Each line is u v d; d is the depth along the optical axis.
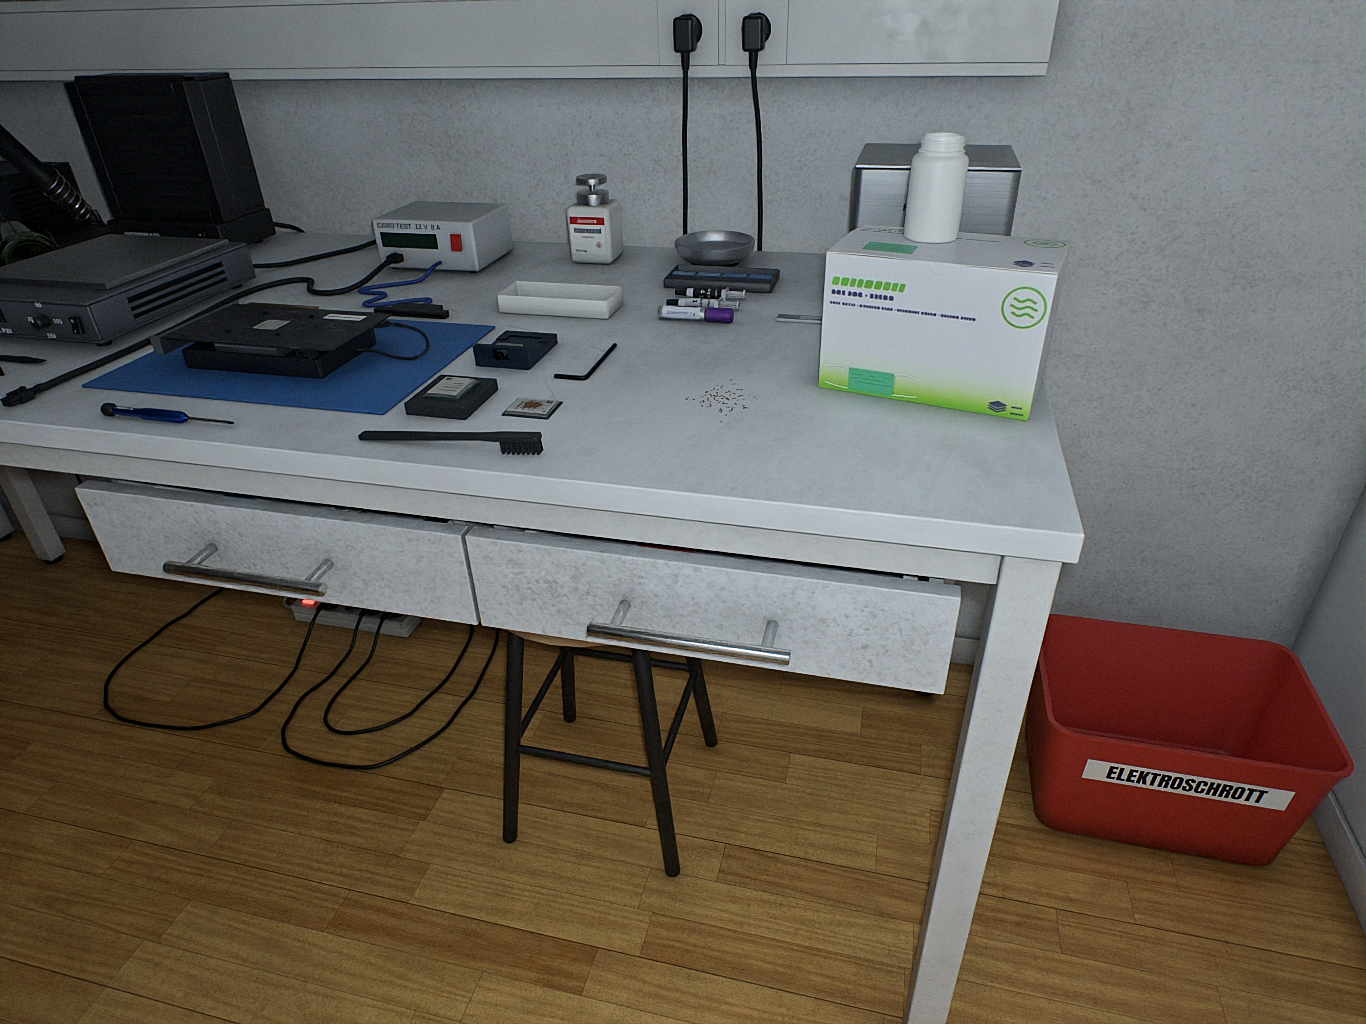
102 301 0.935
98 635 1.729
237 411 0.798
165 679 1.611
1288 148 1.072
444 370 0.873
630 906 1.189
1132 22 1.045
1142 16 1.040
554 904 1.194
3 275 0.992
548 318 1.005
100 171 1.263
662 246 1.333
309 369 0.850
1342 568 1.295
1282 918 1.150
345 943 1.152
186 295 1.051
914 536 0.620
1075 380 1.283
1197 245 1.152
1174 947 1.120
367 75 1.247
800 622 0.701
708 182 1.266
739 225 1.287
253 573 0.780
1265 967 1.094
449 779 1.389
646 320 0.990
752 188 1.255
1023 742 1.427
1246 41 1.028
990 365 0.731
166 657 1.666
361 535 0.773
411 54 1.217
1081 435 1.324
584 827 1.303
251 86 1.364
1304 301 1.155
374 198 1.411
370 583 0.803
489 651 1.658
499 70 1.197
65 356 0.935
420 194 1.387
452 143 1.331
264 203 1.329
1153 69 1.064
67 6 1.305
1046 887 1.198
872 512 0.619
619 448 0.715
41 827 1.328
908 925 1.155
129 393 0.841
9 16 1.338
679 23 1.086
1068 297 1.226
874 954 1.122
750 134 1.218
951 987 0.902
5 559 1.976
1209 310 1.189
